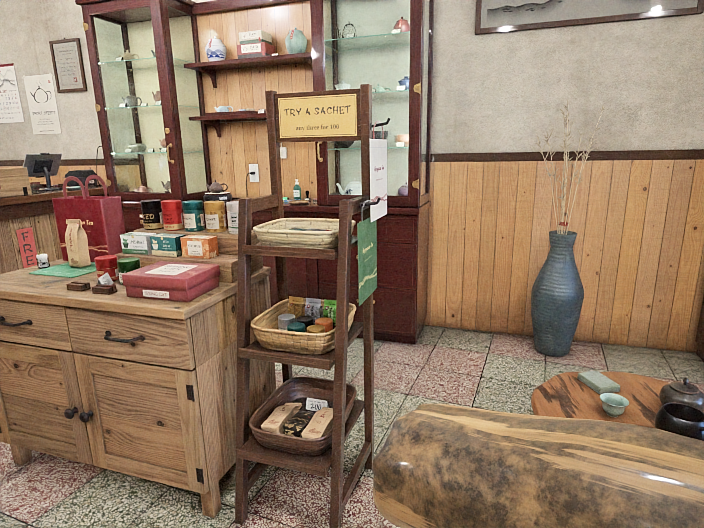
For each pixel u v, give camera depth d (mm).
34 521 1479
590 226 2588
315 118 1441
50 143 3720
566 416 1220
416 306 2650
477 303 2901
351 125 1409
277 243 1336
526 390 2211
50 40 3477
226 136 3163
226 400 1496
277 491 1588
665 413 1087
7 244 2756
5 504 1554
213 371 1417
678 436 206
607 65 2390
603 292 2649
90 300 1359
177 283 1310
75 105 3548
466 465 233
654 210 2470
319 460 1343
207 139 3214
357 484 1614
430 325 3039
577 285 2442
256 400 1684
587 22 2357
